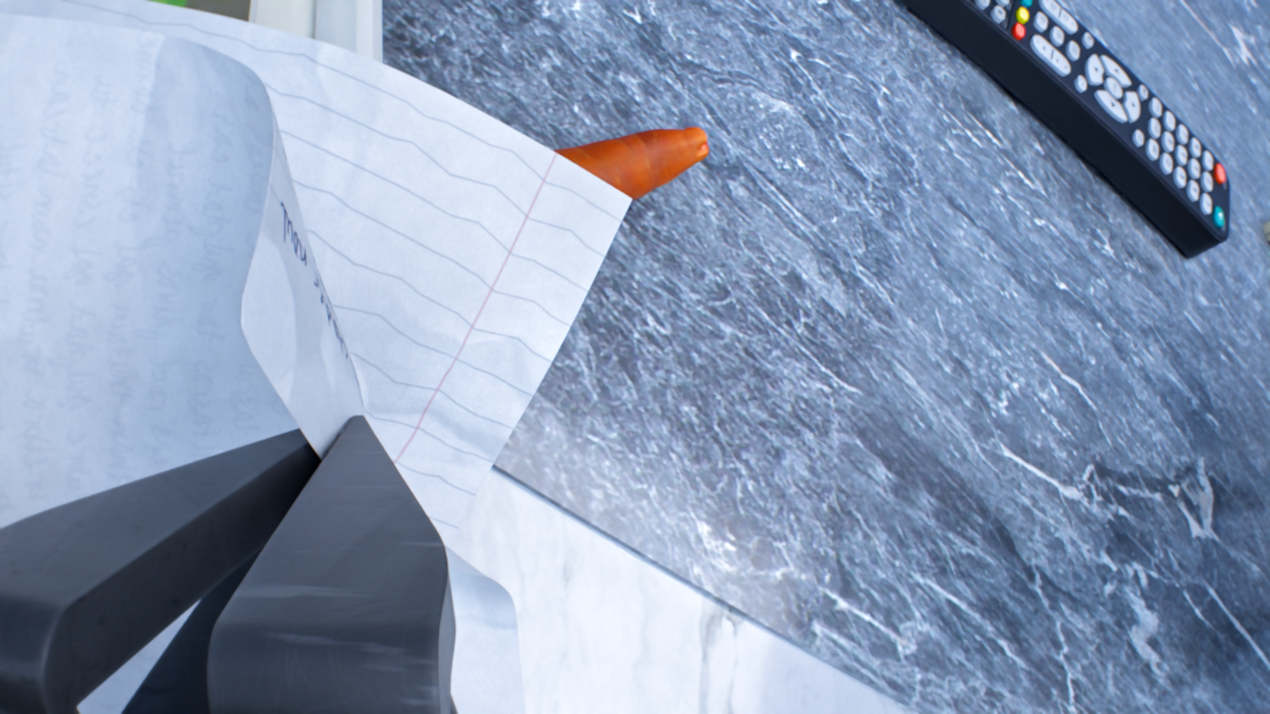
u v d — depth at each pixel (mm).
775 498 243
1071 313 316
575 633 214
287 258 123
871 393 267
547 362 200
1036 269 315
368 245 176
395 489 108
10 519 138
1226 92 435
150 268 159
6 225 142
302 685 70
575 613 216
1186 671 291
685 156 243
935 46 330
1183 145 352
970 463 275
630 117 262
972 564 264
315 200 172
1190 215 340
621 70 266
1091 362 313
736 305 257
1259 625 317
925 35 330
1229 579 316
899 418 268
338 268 174
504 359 195
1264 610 321
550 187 194
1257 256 394
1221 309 364
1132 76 350
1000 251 309
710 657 226
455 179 184
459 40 246
